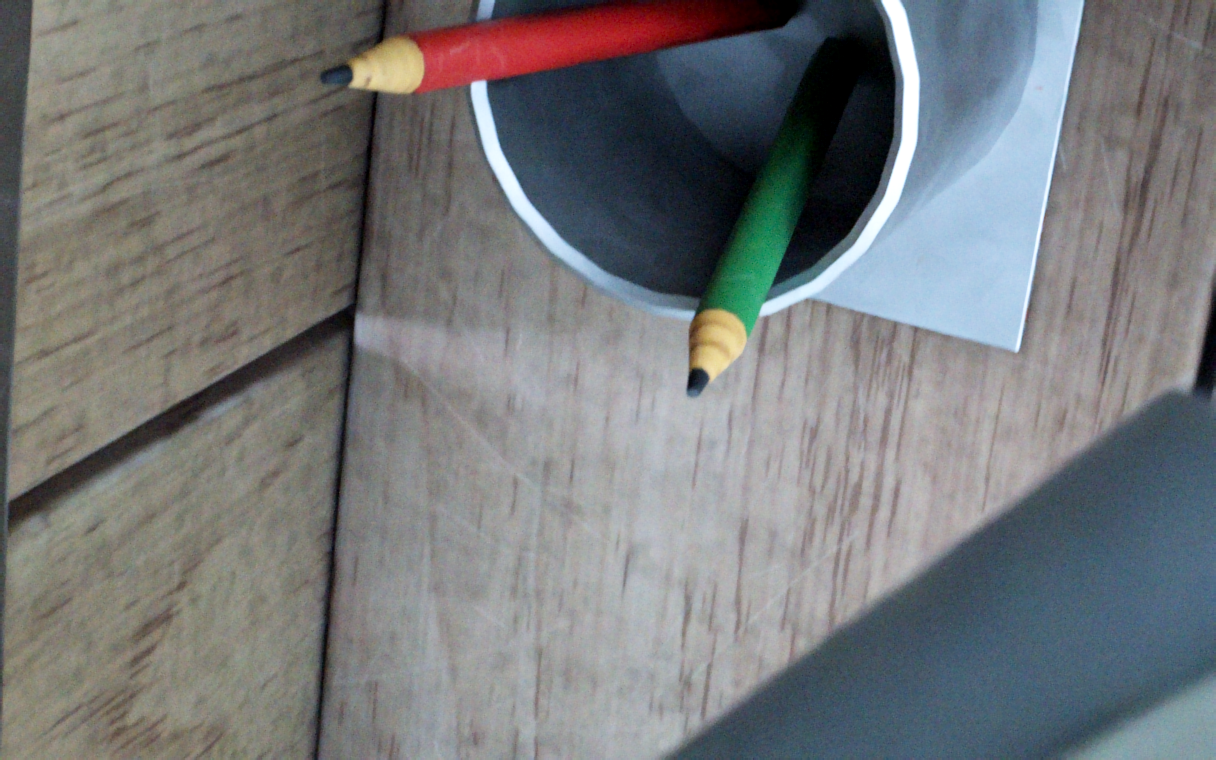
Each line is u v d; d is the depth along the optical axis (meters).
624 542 0.452
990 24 0.378
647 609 0.455
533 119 0.375
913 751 0.074
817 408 0.436
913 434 0.433
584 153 0.385
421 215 0.441
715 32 0.391
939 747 0.074
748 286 0.348
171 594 0.417
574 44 0.364
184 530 0.416
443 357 0.449
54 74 0.347
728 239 0.362
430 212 0.441
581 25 0.366
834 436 0.437
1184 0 0.400
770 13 0.399
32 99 0.344
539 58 0.360
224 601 0.435
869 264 0.423
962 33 0.366
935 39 0.355
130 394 0.389
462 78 0.349
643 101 0.407
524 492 0.454
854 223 0.394
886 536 0.440
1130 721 0.070
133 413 0.391
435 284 0.445
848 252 0.357
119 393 0.386
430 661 0.469
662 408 0.442
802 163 0.375
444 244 0.442
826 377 0.434
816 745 0.076
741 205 0.406
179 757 0.433
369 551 0.465
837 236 0.387
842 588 0.445
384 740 0.477
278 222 0.420
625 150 0.396
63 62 0.349
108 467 0.391
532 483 0.453
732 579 0.449
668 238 0.385
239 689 0.449
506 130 0.367
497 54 0.352
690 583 0.452
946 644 0.076
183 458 0.410
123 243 0.376
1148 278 0.416
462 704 0.470
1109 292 0.418
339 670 0.474
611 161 0.391
